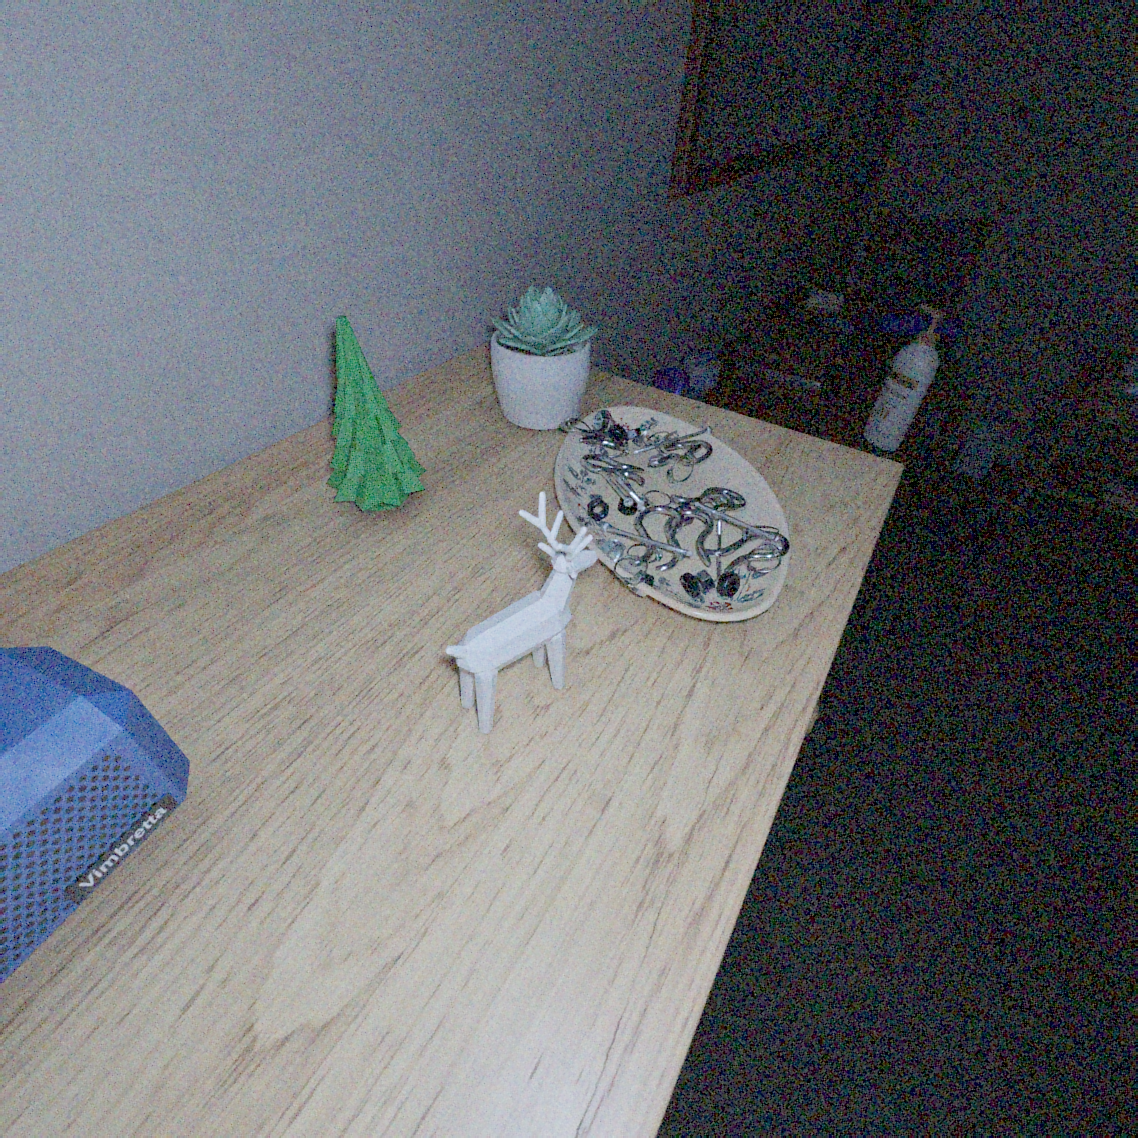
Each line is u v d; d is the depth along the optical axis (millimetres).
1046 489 2240
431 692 286
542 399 454
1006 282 2309
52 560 342
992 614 1940
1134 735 1610
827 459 469
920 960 1181
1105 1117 1017
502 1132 172
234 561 348
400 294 516
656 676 299
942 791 1459
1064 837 1385
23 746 177
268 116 371
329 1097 176
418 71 447
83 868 197
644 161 774
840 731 1575
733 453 423
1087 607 1987
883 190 2354
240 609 320
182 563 345
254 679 286
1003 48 1972
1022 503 2310
